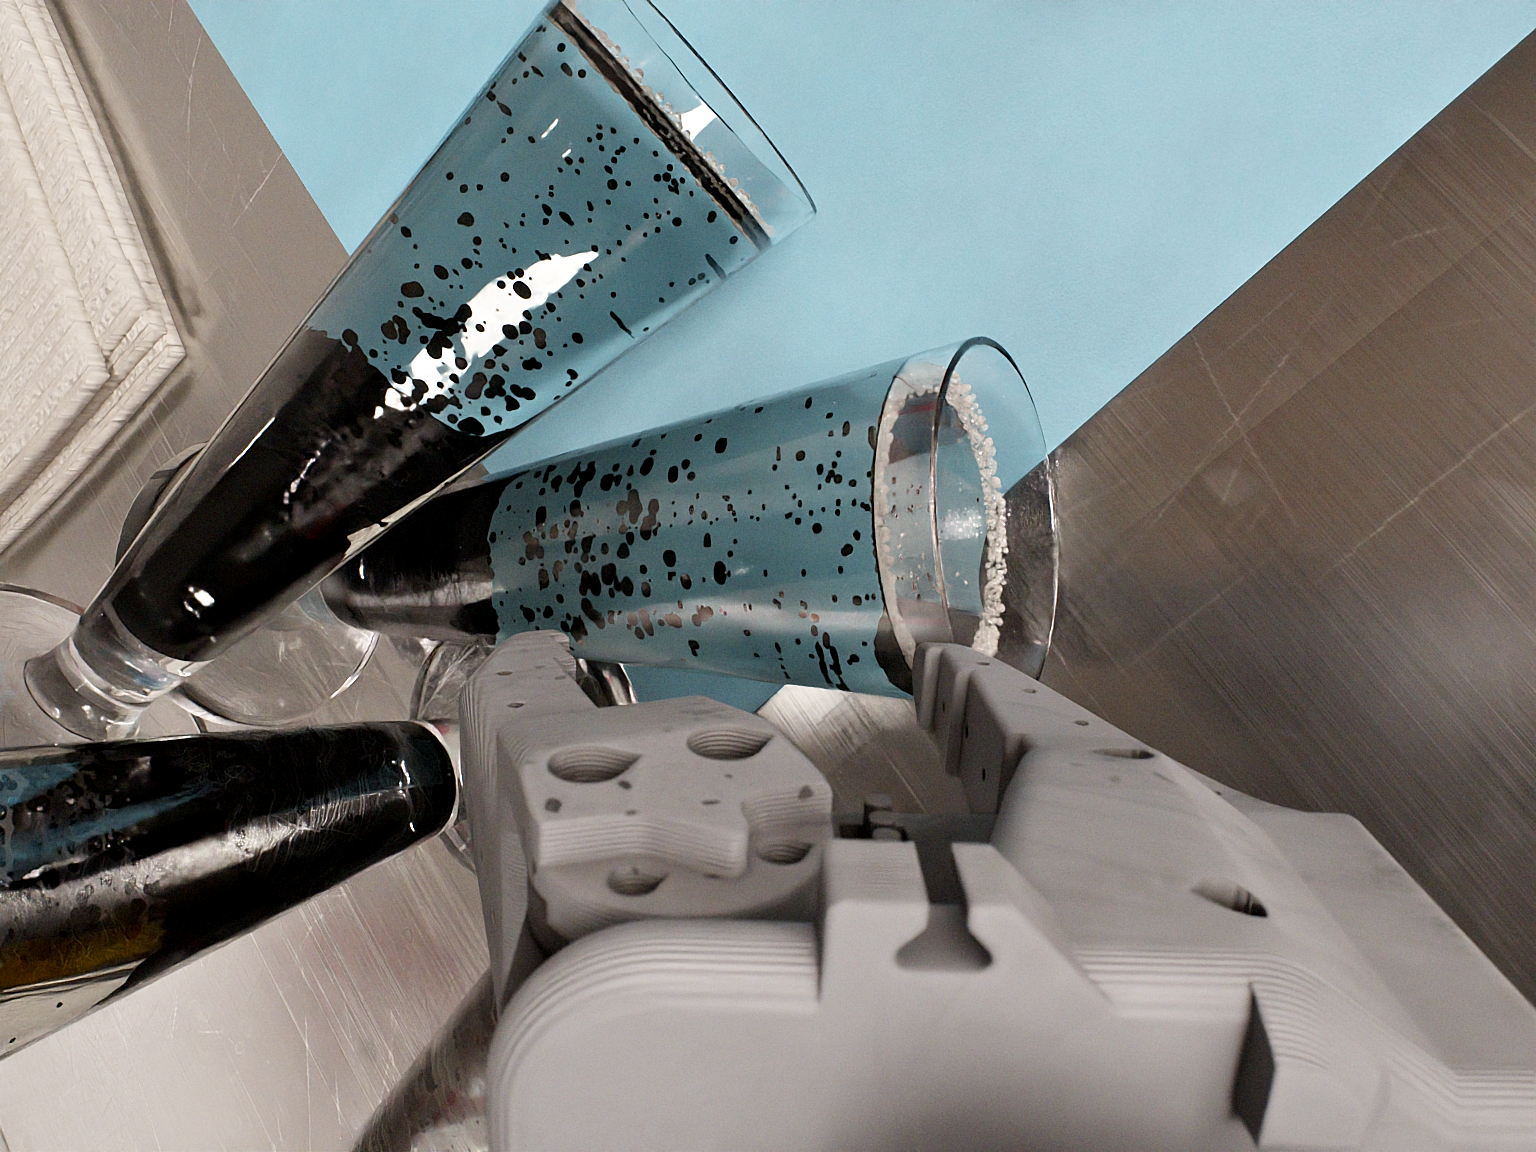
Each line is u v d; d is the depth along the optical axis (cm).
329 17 30.6
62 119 34.9
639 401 26.3
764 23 24.4
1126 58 20.9
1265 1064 6.2
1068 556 21.8
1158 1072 6.4
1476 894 18.8
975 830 8.8
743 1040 6.3
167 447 34.8
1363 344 19.3
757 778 8.0
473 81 28.3
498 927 9.9
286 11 31.4
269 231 32.2
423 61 29.0
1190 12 20.3
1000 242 22.1
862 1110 6.4
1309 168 19.5
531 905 7.6
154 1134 36.6
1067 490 21.8
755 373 24.8
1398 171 18.9
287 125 31.5
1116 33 20.9
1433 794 19.1
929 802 23.4
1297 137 19.6
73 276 34.4
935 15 22.5
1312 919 7.8
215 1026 34.8
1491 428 18.5
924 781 23.4
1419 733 19.1
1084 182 21.3
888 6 23.0
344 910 31.8
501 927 9.7
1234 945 6.6
